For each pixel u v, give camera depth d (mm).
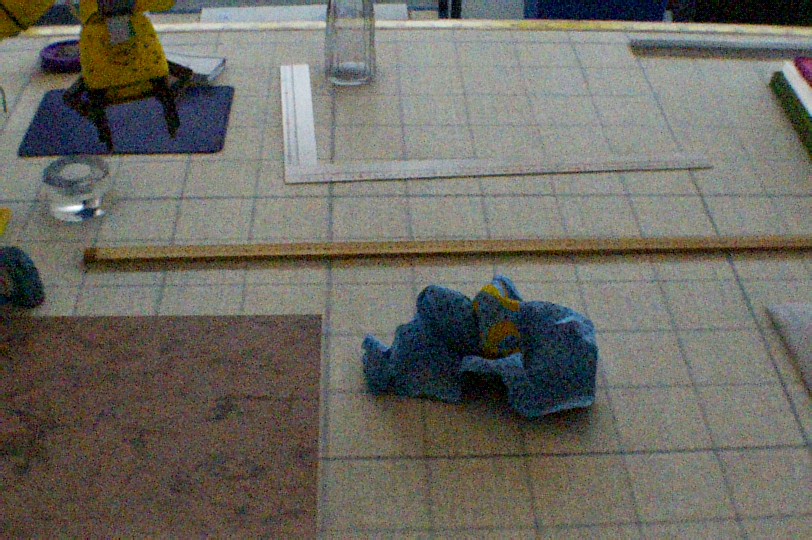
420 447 1236
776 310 1424
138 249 1511
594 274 1492
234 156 1720
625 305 1440
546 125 1809
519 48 2035
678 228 1581
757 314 1428
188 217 1587
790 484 1192
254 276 1479
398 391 1308
